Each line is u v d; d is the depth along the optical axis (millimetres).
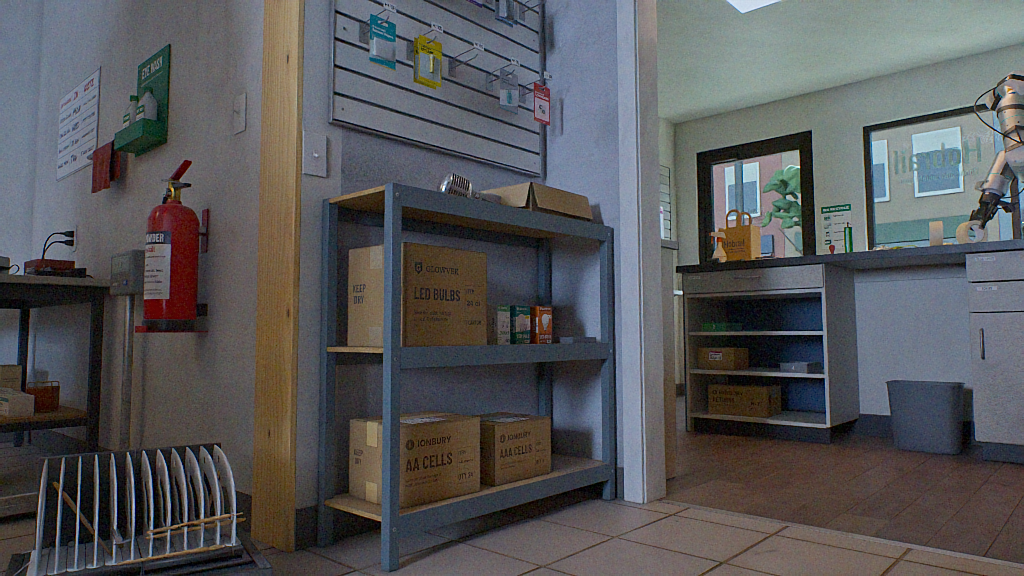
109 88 2856
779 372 3474
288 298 1749
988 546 1718
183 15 2360
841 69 4901
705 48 4531
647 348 2218
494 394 2264
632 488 2185
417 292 1686
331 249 1788
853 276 3664
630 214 2244
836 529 1872
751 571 1545
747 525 1914
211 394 2061
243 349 1939
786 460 2888
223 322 2032
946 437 3014
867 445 3265
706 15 4061
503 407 2293
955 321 3355
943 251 2942
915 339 3467
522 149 2424
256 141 1951
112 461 1479
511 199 2074
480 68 2273
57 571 1259
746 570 1552
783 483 2447
